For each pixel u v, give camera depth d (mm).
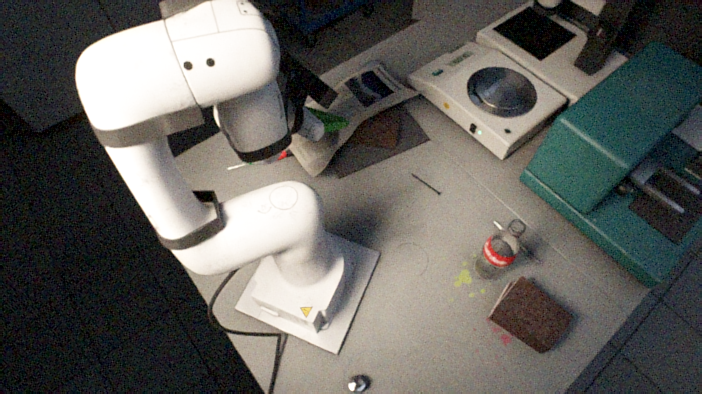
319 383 632
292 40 2365
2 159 1920
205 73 338
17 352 1470
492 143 835
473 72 903
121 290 1598
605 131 639
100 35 1789
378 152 856
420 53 1022
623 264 718
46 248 1685
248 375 1444
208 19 337
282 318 673
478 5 1126
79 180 1861
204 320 1542
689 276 1643
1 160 1917
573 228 774
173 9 343
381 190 814
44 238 1711
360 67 994
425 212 789
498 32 1002
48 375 1432
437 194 810
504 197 808
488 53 936
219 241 441
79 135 1997
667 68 716
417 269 730
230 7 345
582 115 656
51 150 1948
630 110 663
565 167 702
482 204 799
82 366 1450
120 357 1469
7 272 1629
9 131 2009
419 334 672
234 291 707
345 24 2442
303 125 674
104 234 1722
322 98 613
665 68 716
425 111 922
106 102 322
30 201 1801
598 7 823
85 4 1666
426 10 2195
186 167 839
